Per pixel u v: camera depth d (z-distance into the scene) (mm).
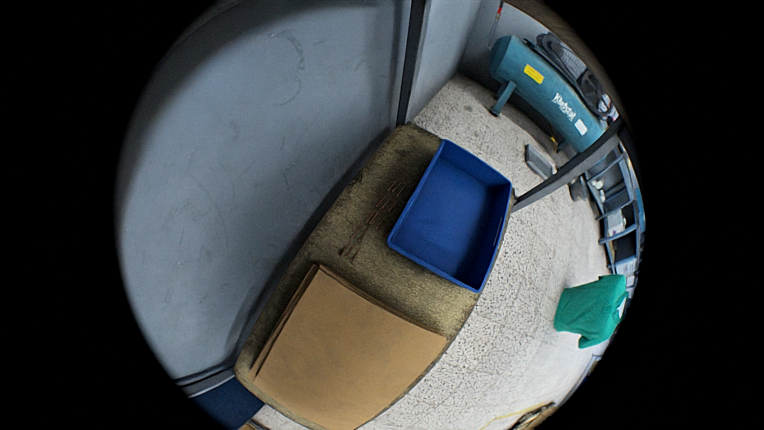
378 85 430
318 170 452
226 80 104
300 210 478
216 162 166
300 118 281
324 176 499
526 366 446
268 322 390
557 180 334
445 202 525
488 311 625
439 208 518
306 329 348
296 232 522
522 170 892
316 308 370
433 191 536
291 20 103
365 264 467
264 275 446
